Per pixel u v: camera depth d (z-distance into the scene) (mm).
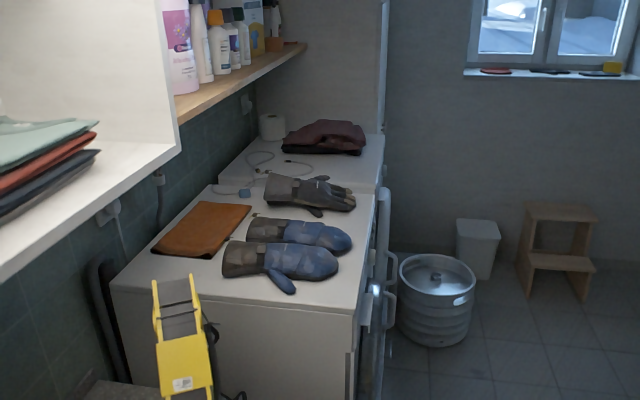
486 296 2859
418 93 2853
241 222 1349
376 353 1219
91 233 1088
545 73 2778
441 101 2849
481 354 2414
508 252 3190
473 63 2964
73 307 1040
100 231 1121
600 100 2683
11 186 512
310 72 2137
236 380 1140
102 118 794
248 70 1405
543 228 3074
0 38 765
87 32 734
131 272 1121
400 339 2522
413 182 3102
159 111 770
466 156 2964
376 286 1359
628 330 2558
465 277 2557
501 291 2903
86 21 727
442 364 2354
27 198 556
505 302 2804
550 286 2943
